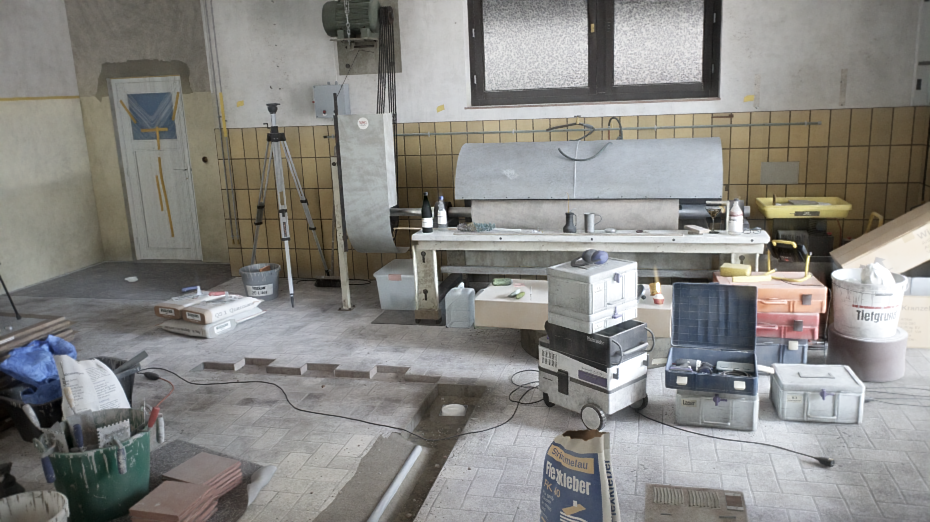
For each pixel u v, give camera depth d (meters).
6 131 7.311
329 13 6.326
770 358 4.497
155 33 7.829
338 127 5.911
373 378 4.891
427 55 6.624
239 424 4.178
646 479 3.423
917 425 3.830
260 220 7.094
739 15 5.954
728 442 3.734
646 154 5.481
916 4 5.650
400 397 4.447
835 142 5.983
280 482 3.536
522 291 5.090
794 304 4.390
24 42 7.508
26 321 4.513
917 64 5.686
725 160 6.210
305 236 7.298
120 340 5.733
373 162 5.905
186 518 3.113
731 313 4.120
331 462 3.705
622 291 3.918
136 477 3.320
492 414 4.164
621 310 3.940
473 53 6.692
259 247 7.447
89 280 7.689
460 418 4.279
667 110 6.245
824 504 3.169
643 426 3.944
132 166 8.327
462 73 6.585
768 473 3.431
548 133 6.509
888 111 5.843
